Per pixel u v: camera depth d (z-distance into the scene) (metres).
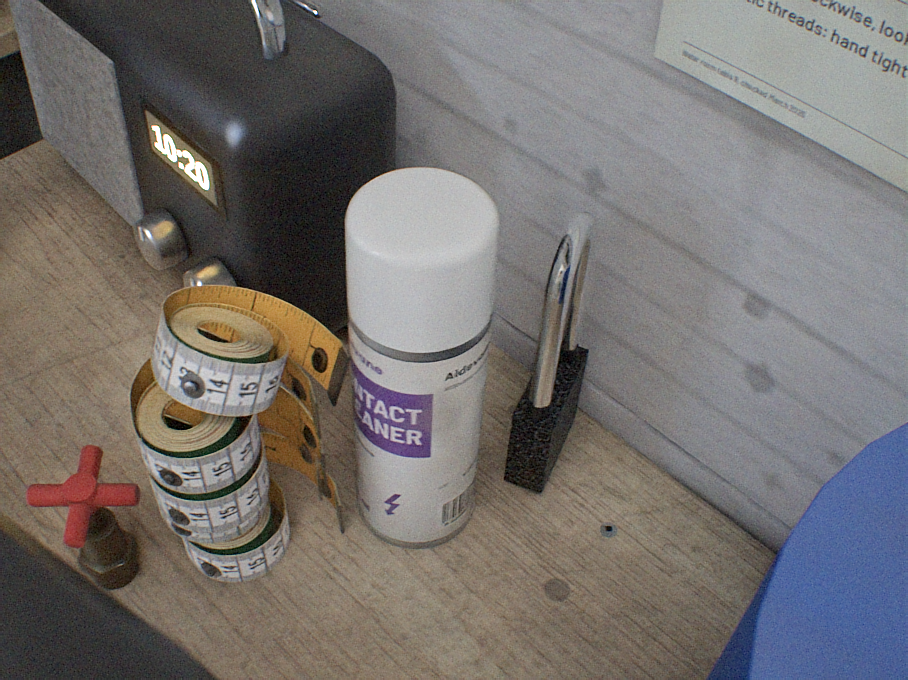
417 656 0.384
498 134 0.429
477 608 0.400
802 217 0.332
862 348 0.341
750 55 0.312
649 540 0.426
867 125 0.293
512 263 0.469
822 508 0.200
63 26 0.453
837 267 0.332
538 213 0.437
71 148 0.532
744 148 0.336
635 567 0.416
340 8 0.466
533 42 0.385
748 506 0.430
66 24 0.453
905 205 0.299
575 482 0.447
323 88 0.390
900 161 0.290
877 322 0.330
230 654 0.381
